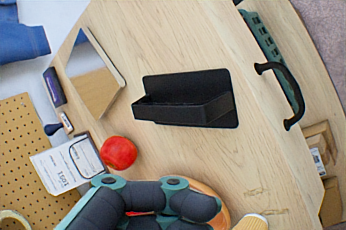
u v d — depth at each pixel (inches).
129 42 15.64
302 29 30.74
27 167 20.58
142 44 14.98
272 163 11.26
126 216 3.19
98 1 16.75
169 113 11.95
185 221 3.07
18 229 16.01
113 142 16.53
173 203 3.09
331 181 29.41
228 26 14.16
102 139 20.60
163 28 13.74
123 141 16.70
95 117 19.13
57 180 19.03
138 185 3.24
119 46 16.31
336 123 29.49
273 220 11.67
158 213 3.31
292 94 28.31
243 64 11.90
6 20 24.92
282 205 11.18
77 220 2.10
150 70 15.04
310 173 13.42
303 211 10.37
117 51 16.55
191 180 13.81
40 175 19.14
